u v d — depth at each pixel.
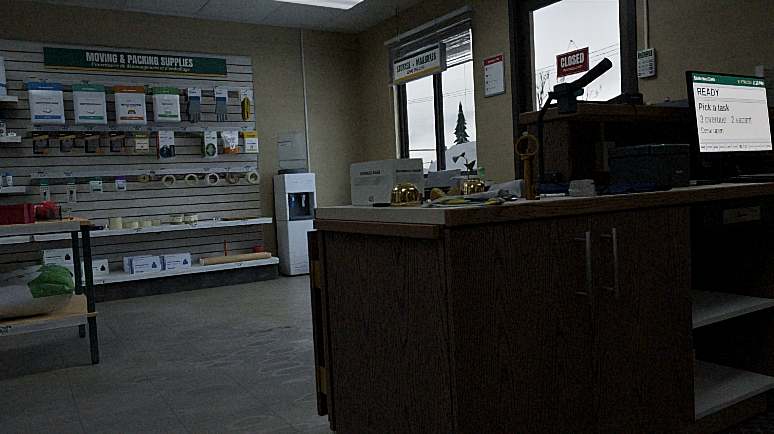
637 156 1.964
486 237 1.279
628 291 1.526
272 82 5.934
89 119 4.909
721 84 2.192
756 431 1.858
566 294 1.409
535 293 1.357
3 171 4.772
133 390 2.564
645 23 3.524
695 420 1.808
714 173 2.270
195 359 2.997
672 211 1.615
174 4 5.136
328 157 6.265
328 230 1.664
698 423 1.817
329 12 5.591
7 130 4.781
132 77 5.250
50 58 4.914
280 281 5.430
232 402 2.353
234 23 5.726
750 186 1.801
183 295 4.941
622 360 1.519
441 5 5.160
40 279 2.951
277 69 5.958
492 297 1.291
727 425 1.899
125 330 3.740
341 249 1.642
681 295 1.643
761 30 3.002
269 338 3.346
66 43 5.000
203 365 2.884
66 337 3.632
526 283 1.342
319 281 1.780
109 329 3.793
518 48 4.447
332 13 5.628
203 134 5.401
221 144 5.665
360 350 1.589
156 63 5.339
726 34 3.148
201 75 5.544
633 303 1.537
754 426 1.895
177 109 5.259
